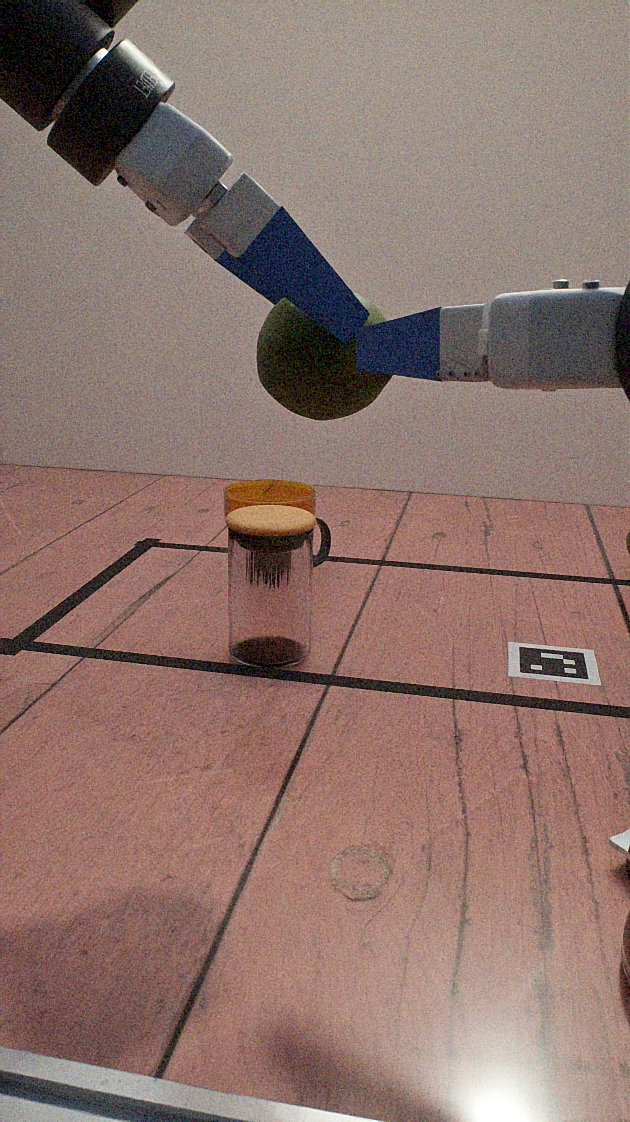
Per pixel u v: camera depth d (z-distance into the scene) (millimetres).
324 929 415
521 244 1128
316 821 497
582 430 1182
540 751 576
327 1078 336
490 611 815
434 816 504
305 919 421
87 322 1268
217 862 460
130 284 1240
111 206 1213
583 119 1071
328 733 593
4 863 454
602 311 329
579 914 428
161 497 1187
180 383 1269
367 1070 340
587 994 379
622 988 383
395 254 1161
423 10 1069
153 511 1118
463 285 1156
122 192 1204
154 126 407
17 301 1279
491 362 345
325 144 1137
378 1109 324
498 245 1133
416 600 838
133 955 395
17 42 391
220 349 1243
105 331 1267
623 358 329
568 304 329
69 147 418
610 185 1088
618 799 525
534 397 1181
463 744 583
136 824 490
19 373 1312
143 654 705
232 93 1139
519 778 545
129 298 1246
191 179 401
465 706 634
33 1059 304
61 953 395
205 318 1234
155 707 621
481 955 401
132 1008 366
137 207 1206
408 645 736
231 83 1136
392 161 1128
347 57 1101
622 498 1198
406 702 638
